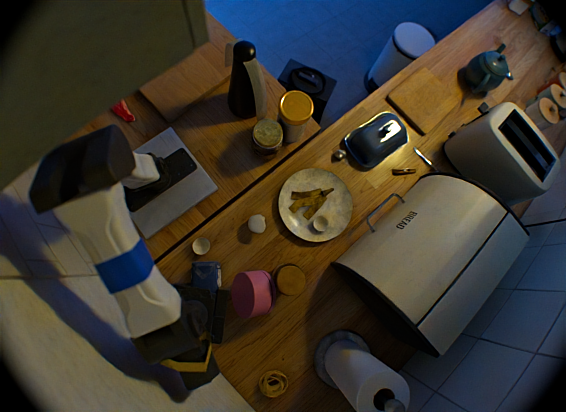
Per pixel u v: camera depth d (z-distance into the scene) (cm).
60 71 18.0
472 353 55.4
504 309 58.6
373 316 71.4
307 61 192.5
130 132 74.4
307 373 66.6
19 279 28.9
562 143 92.7
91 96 22.0
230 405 54.9
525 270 63.0
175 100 75.5
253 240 72.0
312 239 72.2
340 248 74.2
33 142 20.9
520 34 103.1
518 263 67.2
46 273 33.6
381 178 80.0
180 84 76.7
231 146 76.8
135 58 22.2
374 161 79.8
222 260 70.1
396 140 77.3
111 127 32.4
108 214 28.2
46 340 26.5
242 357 65.7
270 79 82.7
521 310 54.2
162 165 61.4
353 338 68.4
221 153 76.1
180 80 77.0
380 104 85.3
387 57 165.9
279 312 69.0
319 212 74.7
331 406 65.4
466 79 90.3
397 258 60.8
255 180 75.9
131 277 30.2
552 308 47.6
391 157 81.8
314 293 70.9
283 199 73.8
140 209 69.0
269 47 191.5
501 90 93.6
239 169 75.7
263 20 196.3
